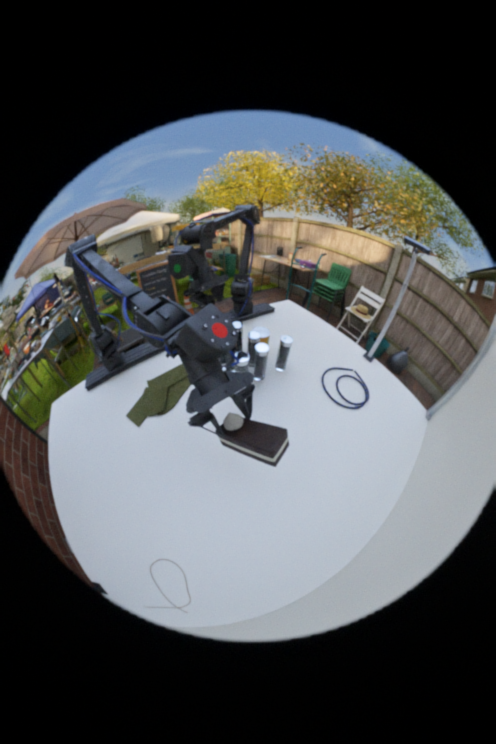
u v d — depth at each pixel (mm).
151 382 570
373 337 2116
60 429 367
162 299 248
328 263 2280
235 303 830
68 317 1375
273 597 133
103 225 1297
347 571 153
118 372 599
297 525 303
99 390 535
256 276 3551
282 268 3169
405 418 505
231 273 3766
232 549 255
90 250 176
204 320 205
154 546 220
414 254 293
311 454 440
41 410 1013
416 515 158
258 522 312
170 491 346
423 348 1535
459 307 734
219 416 514
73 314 1476
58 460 276
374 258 1577
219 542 267
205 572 193
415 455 389
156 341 244
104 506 253
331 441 465
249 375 272
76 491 238
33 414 900
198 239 311
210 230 313
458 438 190
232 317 847
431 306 1171
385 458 407
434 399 1520
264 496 361
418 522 129
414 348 1679
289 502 349
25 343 1379
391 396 583
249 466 416
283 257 2815
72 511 172
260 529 298
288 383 612
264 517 322
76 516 168
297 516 321
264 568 215
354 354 751
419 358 1651
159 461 399
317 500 347
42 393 1212
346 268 1964
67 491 216
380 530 233
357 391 597
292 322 899
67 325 1415
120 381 577
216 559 229
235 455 435
